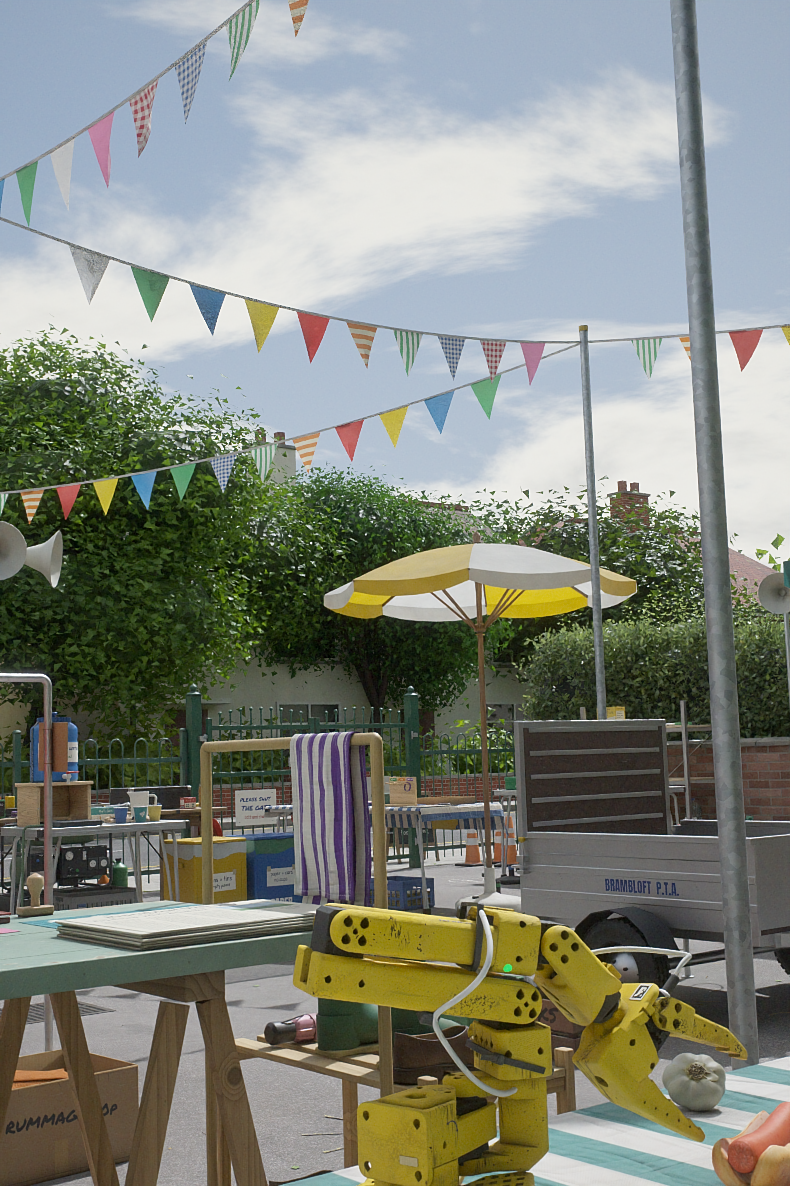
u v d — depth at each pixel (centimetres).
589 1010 87.1
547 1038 85.5
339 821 246.9
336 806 247.3
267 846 831.7
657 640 1409.3
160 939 206.6
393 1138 80.4
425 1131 79.0
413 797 965.8
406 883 965.9
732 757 252.7
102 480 912.1
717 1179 93.6
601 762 634.8
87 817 781.8
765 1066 126.3
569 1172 96.2
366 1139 81.6
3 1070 249.7
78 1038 259.0
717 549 257.0
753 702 1280.6
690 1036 89.6
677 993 601.8
